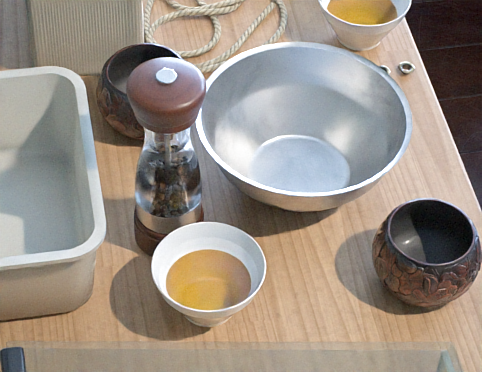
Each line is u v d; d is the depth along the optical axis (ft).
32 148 3.894
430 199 3.577
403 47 4.267
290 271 3.654
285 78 3.952
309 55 3.917
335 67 3.917
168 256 3.520
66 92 3.747
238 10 4.365
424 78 4.174
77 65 4.104
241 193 3.838
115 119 3.866
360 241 3.731
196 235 3.551
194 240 3.555
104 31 4.008
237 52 4.231
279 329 3.525
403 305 3.587
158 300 3.578
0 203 3.773
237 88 3.894
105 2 3.931
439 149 3.973
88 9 3.945
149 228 3.603
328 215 3.791
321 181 3.868
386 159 3.769
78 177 3.728
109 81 3.846
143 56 4.012
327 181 3.868
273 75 3.939
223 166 3.577
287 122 3.976
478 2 8.065
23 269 3.326
